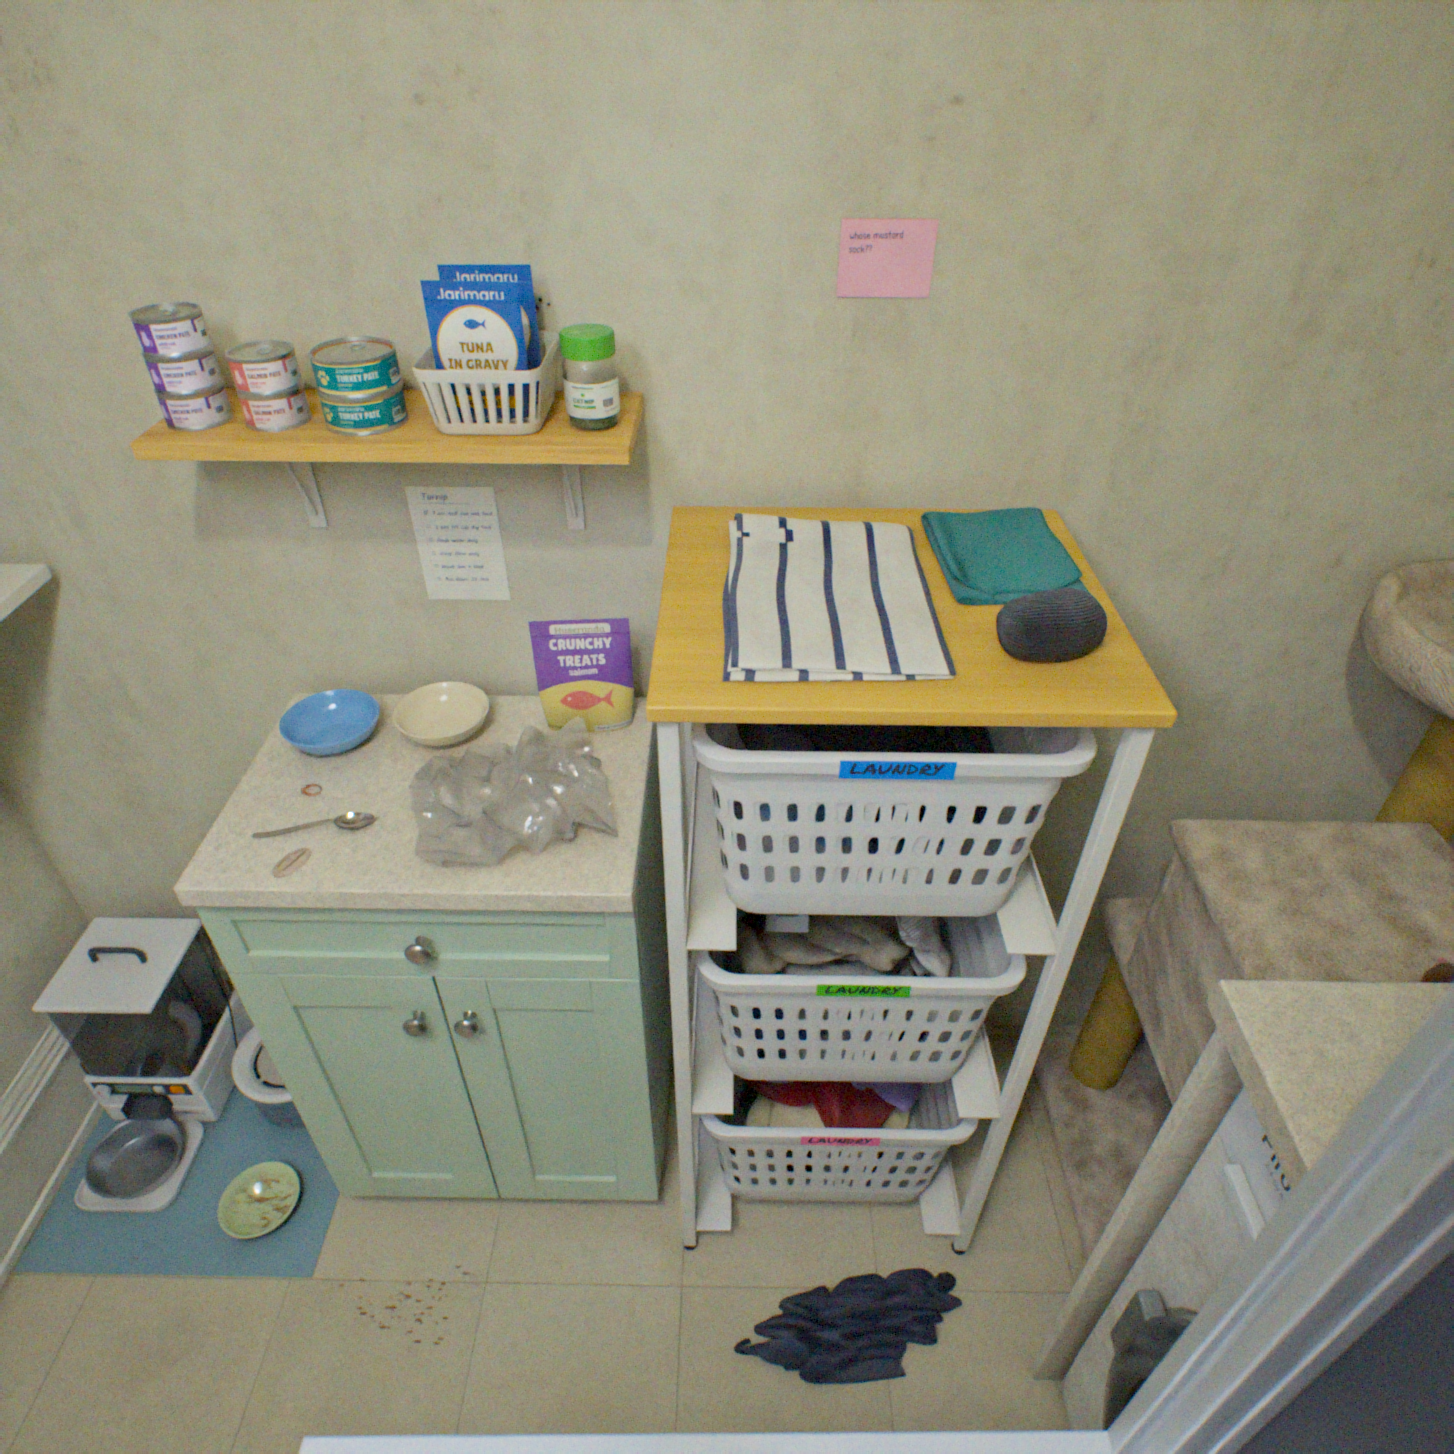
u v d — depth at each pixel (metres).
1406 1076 0.374
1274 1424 0.531
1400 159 0.942
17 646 1.328
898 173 0.956
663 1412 1.343
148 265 1.020
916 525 1.113
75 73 0.914
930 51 0.894
